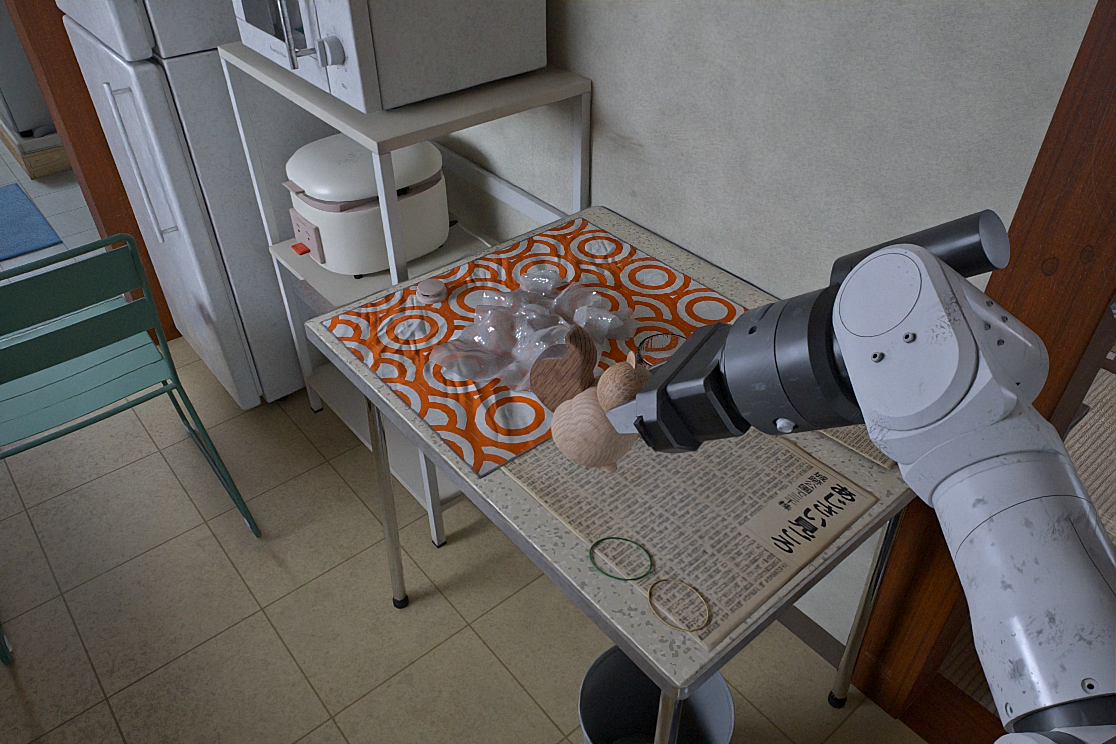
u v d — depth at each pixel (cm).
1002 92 88.5
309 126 177.9
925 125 96.6
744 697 148.2
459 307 122.9
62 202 302.2
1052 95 84.8
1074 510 35.3
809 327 47.5
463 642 157.1
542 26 134.8
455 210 194.7
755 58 111.3
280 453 197.9
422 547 175.3
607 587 83.1
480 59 130.1
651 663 76.4
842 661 139.3
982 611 35.3
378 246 162.5
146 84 152.8
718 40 114.8
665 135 130.5
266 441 201.2
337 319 120.4
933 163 97.8
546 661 153.9
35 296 121.4
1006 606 34.1
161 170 163.4
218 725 144.0
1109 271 86.8
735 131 119.2
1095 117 81.9
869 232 108.6
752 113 115.5
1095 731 28.3
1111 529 179.5
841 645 148.7
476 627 159.7
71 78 186.6
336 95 126.7
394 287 127.5
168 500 185.8
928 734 142.8
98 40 163.4
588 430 67.3
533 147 159.7
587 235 140.4
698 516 90.5
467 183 185.1
